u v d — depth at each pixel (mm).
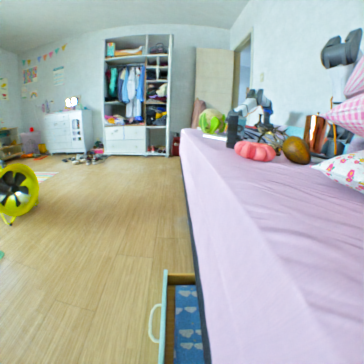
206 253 290
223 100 2397
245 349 83
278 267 84
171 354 268
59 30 1741
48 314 319
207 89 2378
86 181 1476
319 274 62
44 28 1559
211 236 264
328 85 613
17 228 675
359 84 131
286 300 65
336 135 344
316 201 144
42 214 861
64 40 2041
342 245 75
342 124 151
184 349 272
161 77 2428
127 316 383
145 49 1999
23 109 2544
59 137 2454
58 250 610
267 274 91
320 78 661
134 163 2155
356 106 118
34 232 684
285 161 354
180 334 319
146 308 421
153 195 1272
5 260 453
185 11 1667
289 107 1035
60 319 317
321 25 523
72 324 314
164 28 2071
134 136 2391
